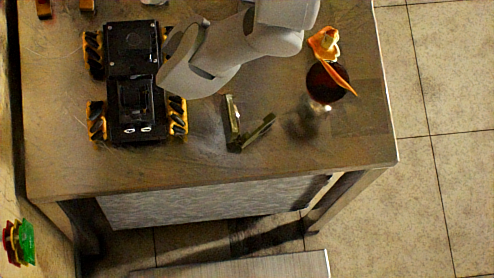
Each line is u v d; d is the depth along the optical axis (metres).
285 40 0.982
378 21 2.347
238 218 2.165
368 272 2.155
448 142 2.268
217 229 2.153
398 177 2.230
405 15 2.358
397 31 2.343
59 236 1.776
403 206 2.210
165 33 1.311
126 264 2.110
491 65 2.339
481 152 2.268
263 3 0.918
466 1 2.386
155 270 2.033
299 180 1.699
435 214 2.211
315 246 2.162
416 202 2.215
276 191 1.792
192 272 2.039
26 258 0.970
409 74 2.311
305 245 2.161
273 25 0.982
